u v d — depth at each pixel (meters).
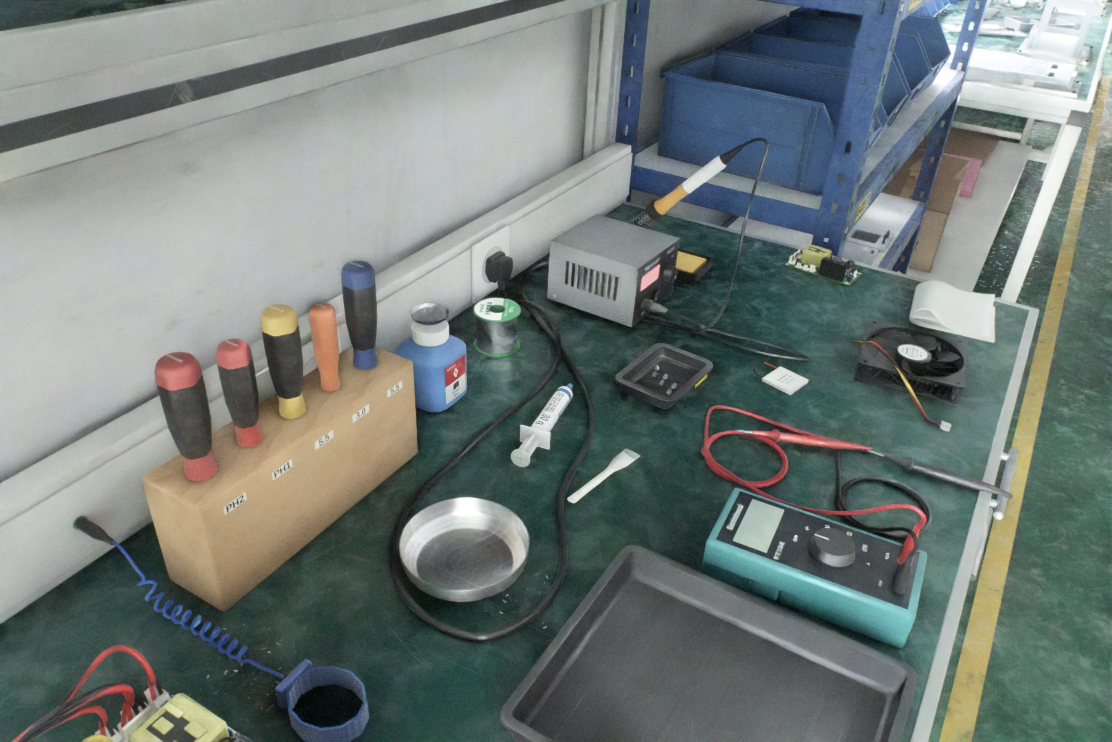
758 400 1.001
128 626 0.692
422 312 0.933
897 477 0.895
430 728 0.628
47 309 0.735
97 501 0.726
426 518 0.775
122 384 0.824
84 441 0.728
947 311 1.181
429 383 0.928
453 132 1.152
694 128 1.518
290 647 0.682
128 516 0.760
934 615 0.740
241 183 0.871
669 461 0.900
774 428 0.957
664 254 1.129
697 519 0.828
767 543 0.747
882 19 1.220
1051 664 1.696
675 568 0.732
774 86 1.606
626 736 0.625
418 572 0.740
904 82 1.732
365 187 1.035
